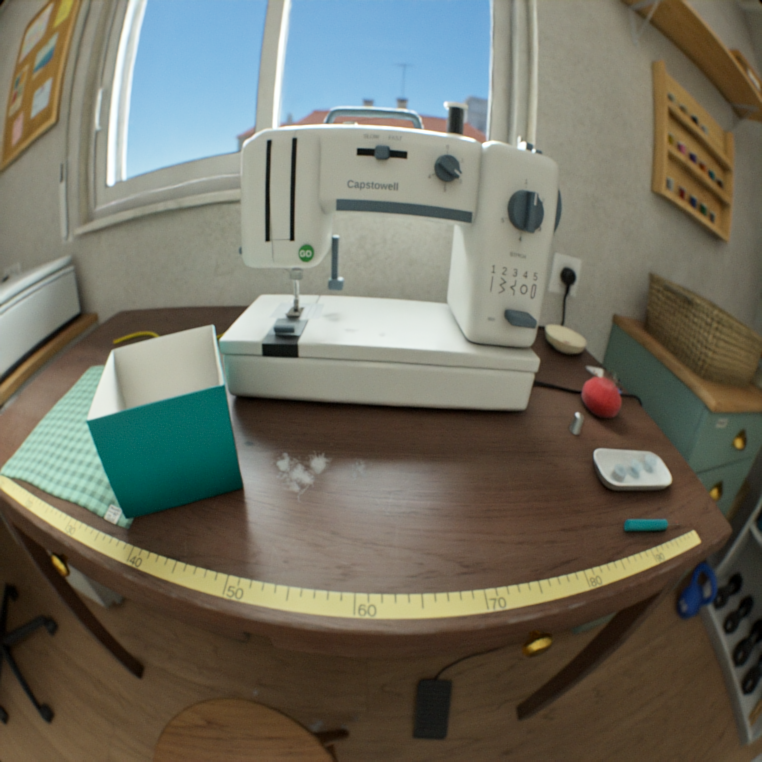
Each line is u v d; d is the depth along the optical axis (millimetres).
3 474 198
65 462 258
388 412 411
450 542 262
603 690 595
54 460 254
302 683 689
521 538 263
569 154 564
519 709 603
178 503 256
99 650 547
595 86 478
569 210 620
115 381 277
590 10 375
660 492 295
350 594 218
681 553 217
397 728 604
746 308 678
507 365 386
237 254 661
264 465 319
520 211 309
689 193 545
